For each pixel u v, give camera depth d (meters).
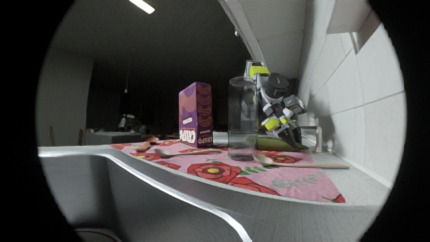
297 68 0.942
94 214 0.188
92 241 0.134
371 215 0.052
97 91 4.815
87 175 0.199
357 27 0.126
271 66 0.948
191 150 0.347
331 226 0.057
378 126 0.112
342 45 0.191
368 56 0.120
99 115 4.911
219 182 0.148
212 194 0.115
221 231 0.084
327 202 0.088
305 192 0.111
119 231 0.177
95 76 3.511
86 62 2.324
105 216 0.198
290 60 0.831
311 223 0.065
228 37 2.159
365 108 0.143
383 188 0.079
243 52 2.640
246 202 0.101
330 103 0.302
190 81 4.523
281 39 0.619
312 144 0.441
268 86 0.330
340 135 0.239
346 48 0.178
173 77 4.109
